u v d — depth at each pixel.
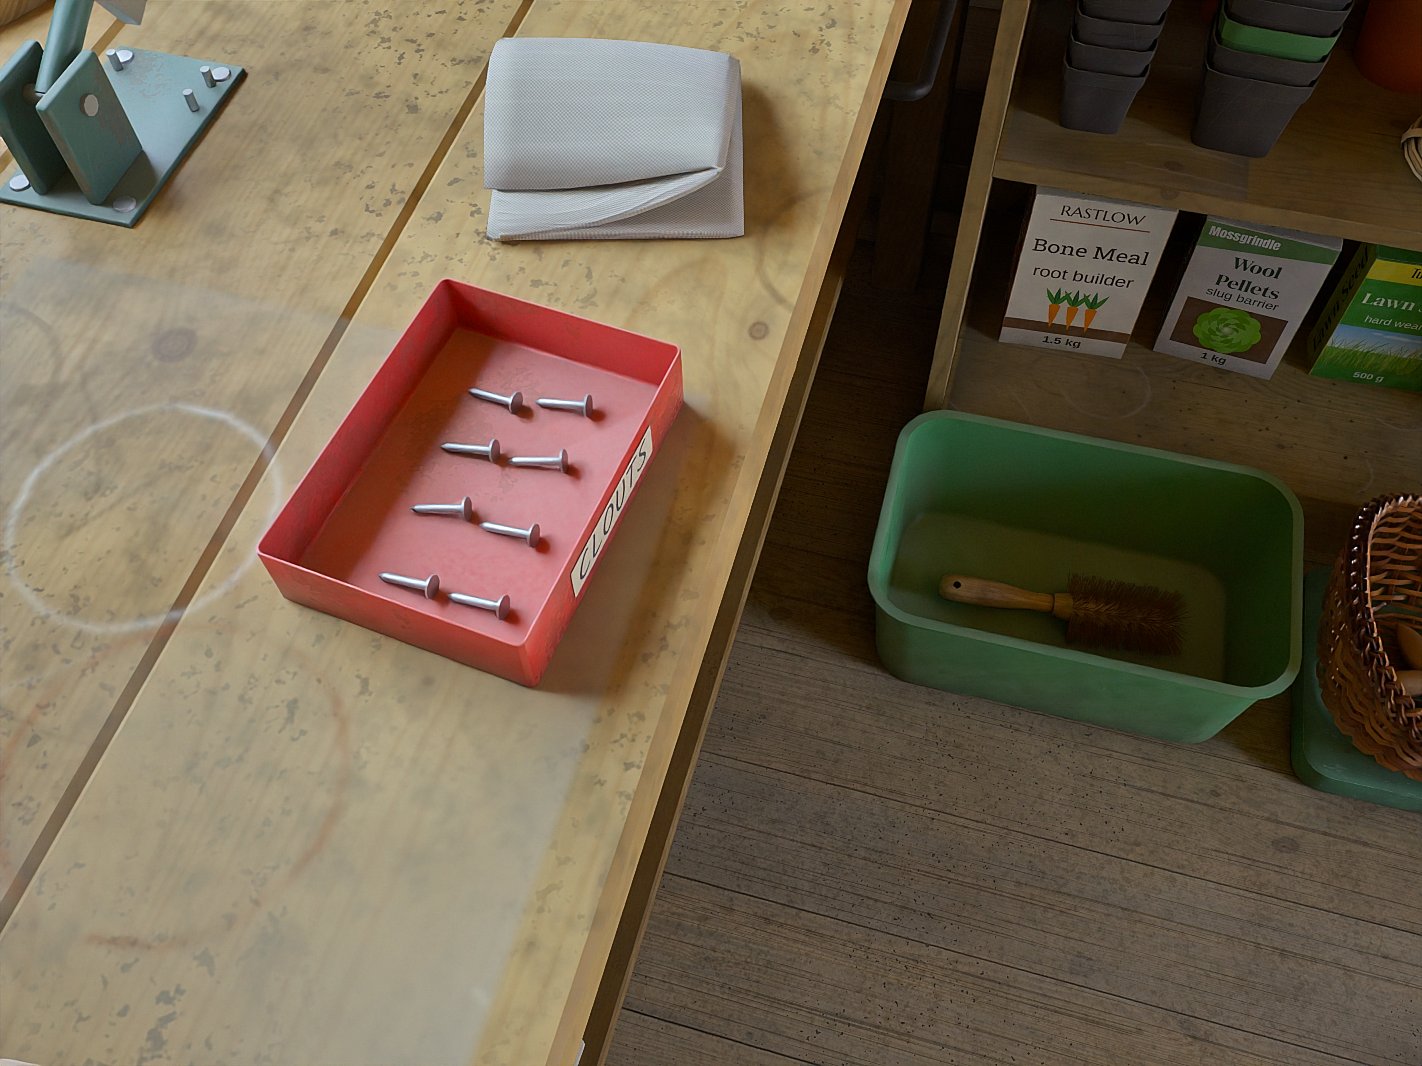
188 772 0.372
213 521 0.420
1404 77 1.108
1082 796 1.260
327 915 0.349
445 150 0.518
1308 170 1.072
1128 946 1.182
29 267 0.484
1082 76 1.049
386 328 0.464
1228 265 1.303
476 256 0.482
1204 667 1.329
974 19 1.418
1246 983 1.162
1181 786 1.264
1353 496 1.326
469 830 0.361
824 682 1.332
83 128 0.477
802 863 1.230
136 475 0.430
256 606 0.402
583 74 0.486
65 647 0.395
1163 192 1.066
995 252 1.522
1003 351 1.440
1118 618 1.315
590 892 0.351
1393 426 1.373
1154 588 1.381
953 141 1.561
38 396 0.450
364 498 0.419
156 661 0.395
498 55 0.492
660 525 0.416
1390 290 1.290
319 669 0.390
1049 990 1.162
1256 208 1.054
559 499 0.417
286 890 0.353
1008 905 1.204
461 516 0.414
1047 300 1.378
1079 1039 1.139
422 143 0.517
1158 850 1.230
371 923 0.348
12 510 0.423
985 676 1.263
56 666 0.392
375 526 0.413
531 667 0.374
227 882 0.355
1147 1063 1.127
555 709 0.381
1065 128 1.106
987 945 1.185
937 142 1.415
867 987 1.166
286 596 0.400
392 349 0.421
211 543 0.416
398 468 0.425
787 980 1.171
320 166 0.511
